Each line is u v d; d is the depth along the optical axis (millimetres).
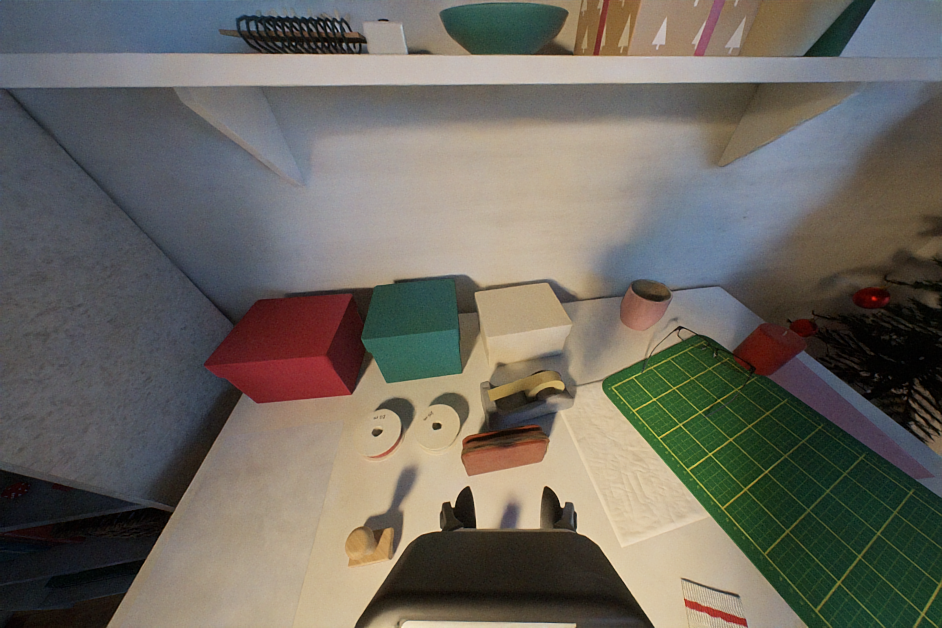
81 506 392
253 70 201
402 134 387
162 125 340
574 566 51
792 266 723
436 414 414
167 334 423
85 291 335
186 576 300
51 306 306
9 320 276
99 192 359
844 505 346
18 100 307
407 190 439
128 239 386
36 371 290
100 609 784
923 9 383
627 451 398
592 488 363
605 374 497
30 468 279
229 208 416
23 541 543
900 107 474
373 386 478
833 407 449
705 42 256
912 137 518
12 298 280
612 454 394
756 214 585
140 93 319
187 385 444
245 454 394
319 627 273
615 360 521
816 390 473
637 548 318
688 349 537
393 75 215
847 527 330
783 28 280
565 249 568
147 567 306
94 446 328
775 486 362
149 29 288
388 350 422
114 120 331
